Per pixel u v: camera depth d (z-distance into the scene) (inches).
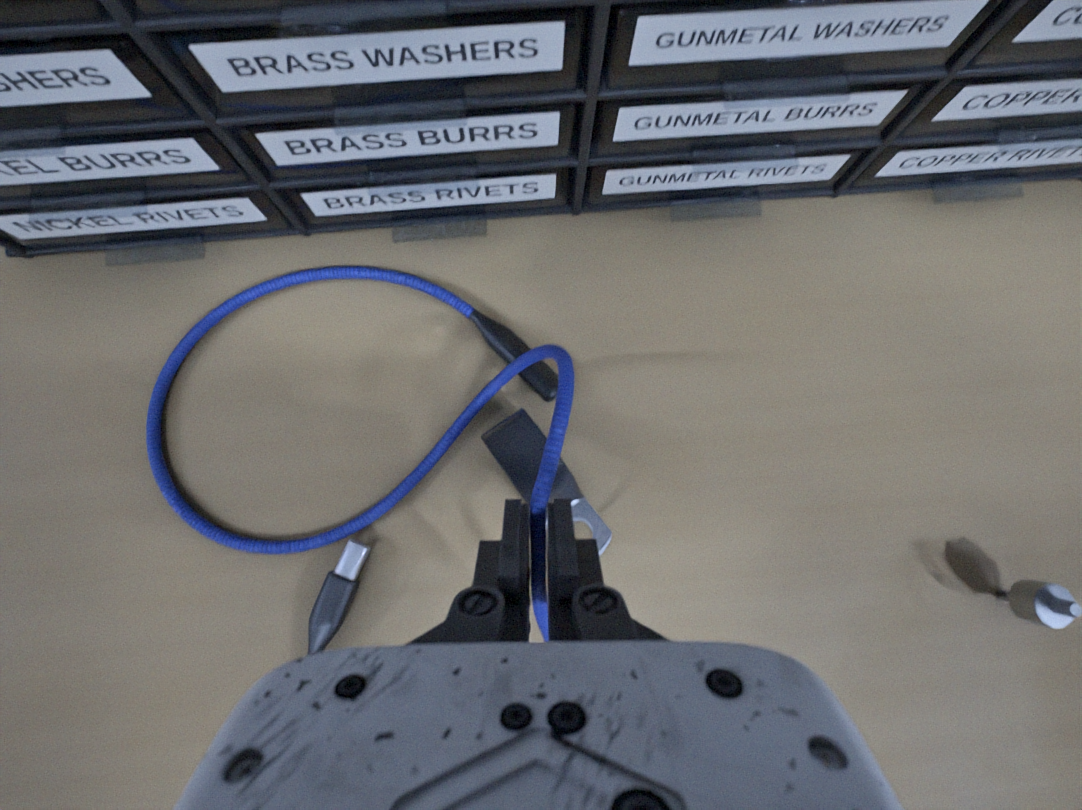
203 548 9.11
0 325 9.66
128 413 9.45
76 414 9.43
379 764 3.14
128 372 9.57
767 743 3.28
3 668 8.75
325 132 7.44
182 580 9.02
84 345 9.63
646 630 5.21
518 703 3.49
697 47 6.59
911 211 10.37
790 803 2.96
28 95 6.39
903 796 8.69
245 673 8.80
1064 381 9.88
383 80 6.65
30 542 9.07
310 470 9.35
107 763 8.55
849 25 6.46
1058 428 9.73
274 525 9.19
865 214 10.34
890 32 6.62
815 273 10.12
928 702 8.93
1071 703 8.98
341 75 6.52
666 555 9.24
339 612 8.60
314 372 9.63
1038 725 8.91
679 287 10.02
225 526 9.17
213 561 9.08
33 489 9.21
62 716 8.65
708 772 3.09
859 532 9.36
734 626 9.07
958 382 9.84
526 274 10.00
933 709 8.92
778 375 9.79
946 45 6.90
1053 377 9.89
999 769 8.79
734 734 3.32
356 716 3.43
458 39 6.17
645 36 6.36
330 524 9.21
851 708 8.89
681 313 9.94
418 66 6.50
